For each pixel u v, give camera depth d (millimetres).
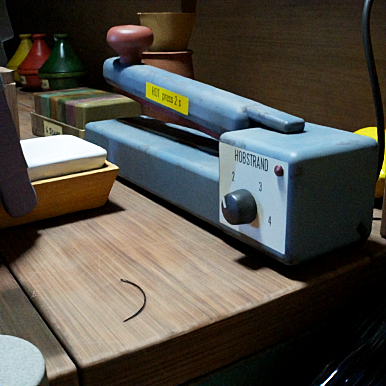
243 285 314
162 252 359
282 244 315
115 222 412
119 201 458
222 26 747
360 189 332
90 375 245
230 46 740
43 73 1040
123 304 294
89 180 417
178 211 433
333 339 345
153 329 270
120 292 307
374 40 533
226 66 757
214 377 291
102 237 384
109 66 535
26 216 400
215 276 325
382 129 383
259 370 311
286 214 309
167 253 358
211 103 396
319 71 609
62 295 304
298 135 339
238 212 325
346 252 353
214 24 762
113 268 337
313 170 304
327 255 350
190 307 291
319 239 322
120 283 318
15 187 366
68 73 1033
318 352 340
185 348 273
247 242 347
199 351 280
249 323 295
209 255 354
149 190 457
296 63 638
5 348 122
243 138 336
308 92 631
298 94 646
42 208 405
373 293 358
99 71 1136
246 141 332
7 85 526
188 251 360
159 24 672
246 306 292
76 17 1196
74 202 420
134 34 496
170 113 464
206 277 324
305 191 304
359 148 323
